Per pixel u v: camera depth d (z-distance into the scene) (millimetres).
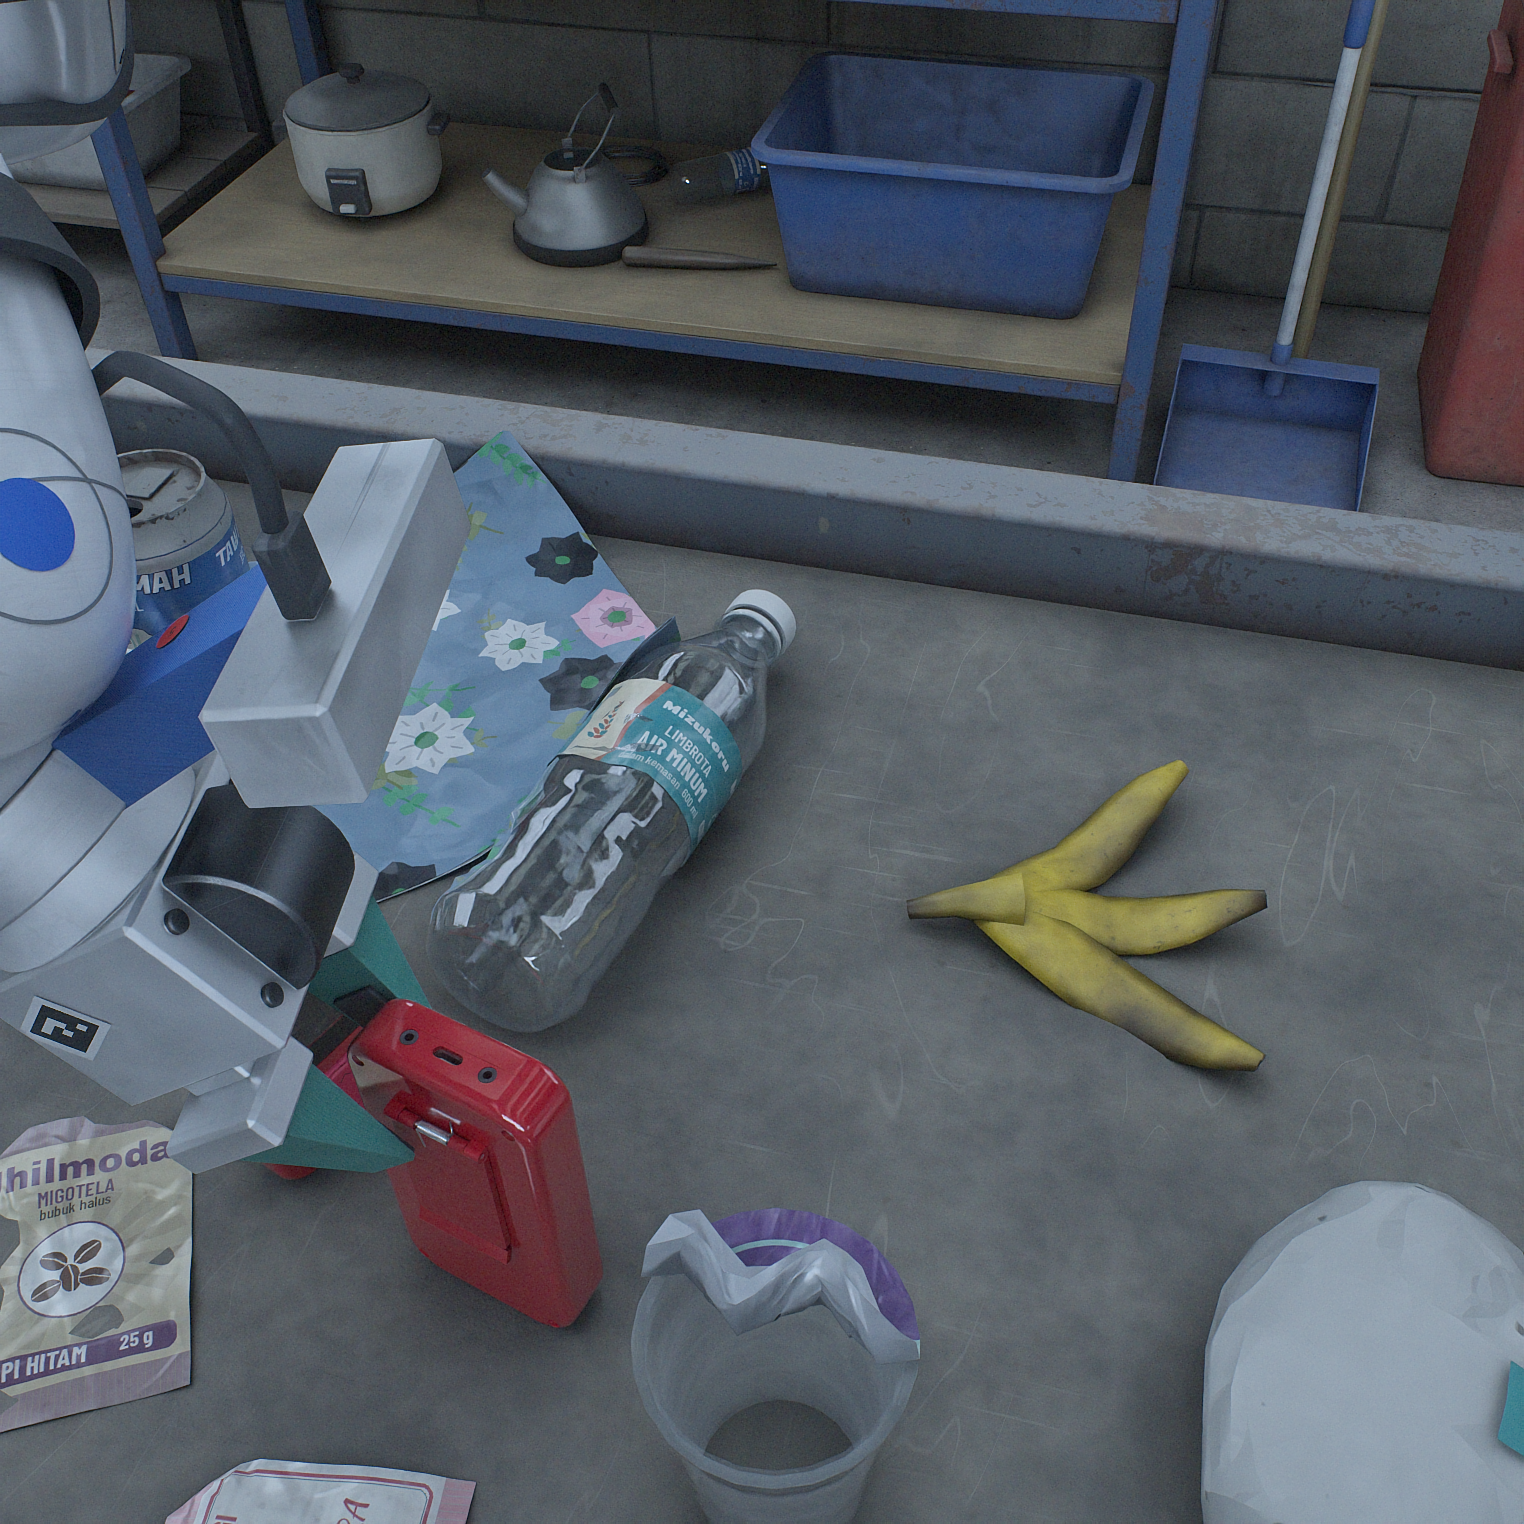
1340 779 649
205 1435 460
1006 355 2133
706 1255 382
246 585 321
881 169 2074
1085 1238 500
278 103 2876
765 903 606
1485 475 2204
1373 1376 382
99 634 301
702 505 764
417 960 589
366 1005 438
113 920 351
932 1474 447
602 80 2681
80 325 328
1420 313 2578
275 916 362
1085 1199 510
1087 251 2110
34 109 575
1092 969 570
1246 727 673
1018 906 577
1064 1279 490
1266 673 699
